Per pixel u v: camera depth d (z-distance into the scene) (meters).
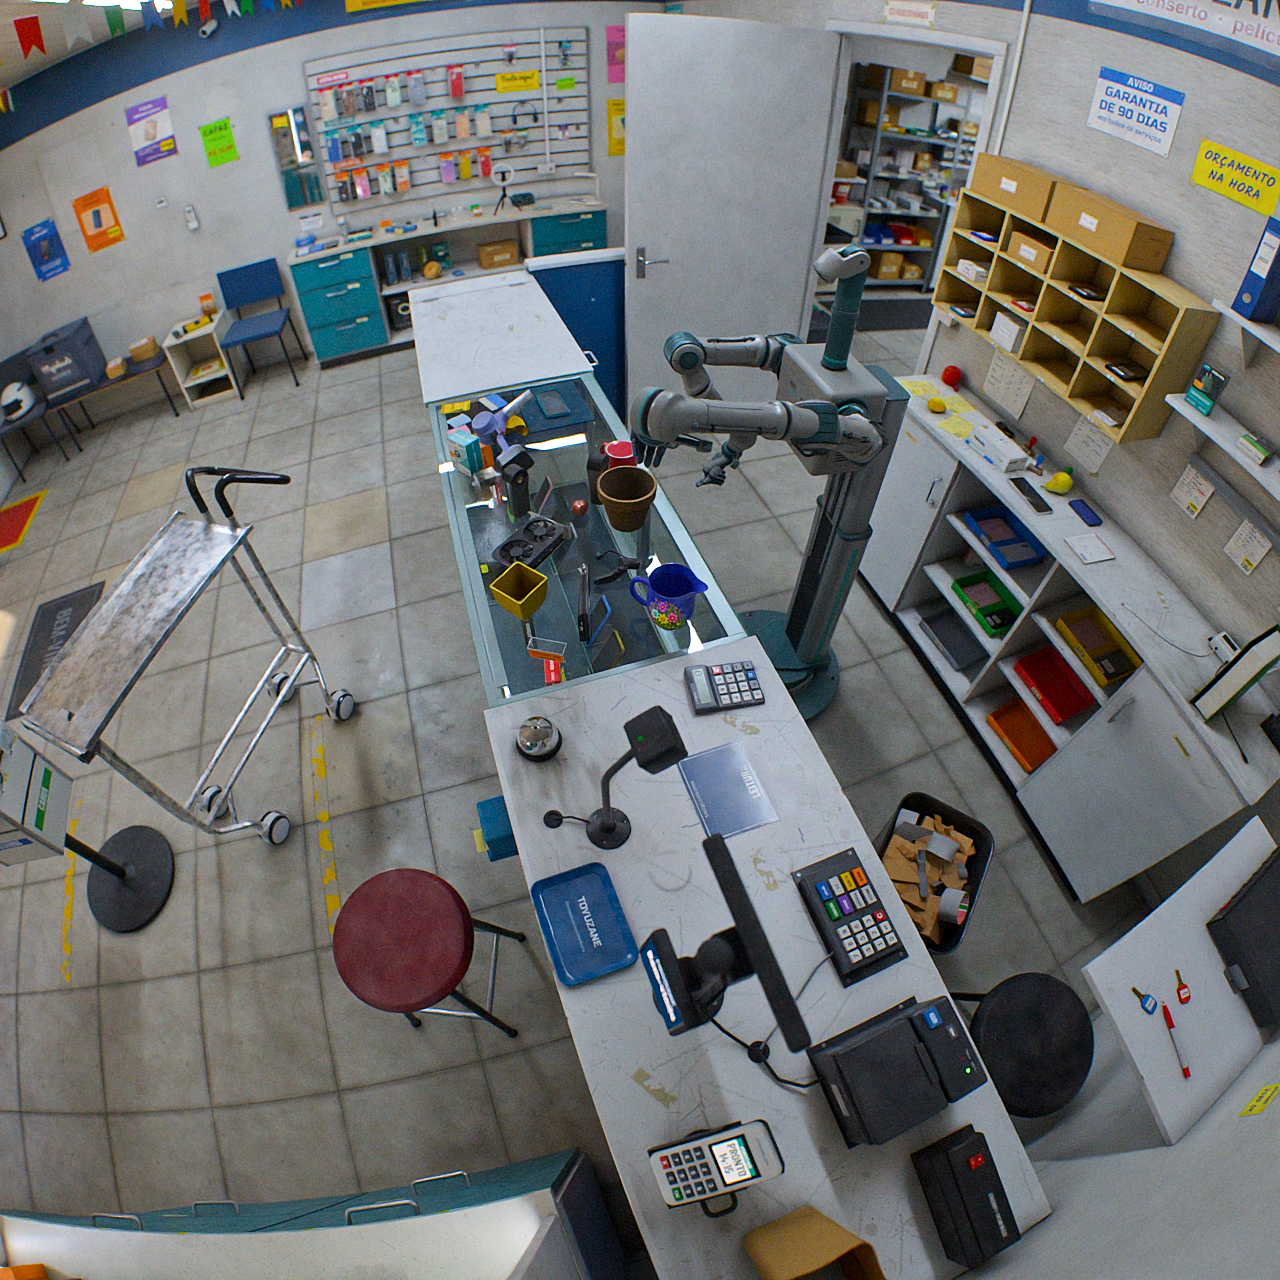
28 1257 0.448
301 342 4.120
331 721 2.226
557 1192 0.834
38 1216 0.816
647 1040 0.813
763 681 1.223
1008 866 1.870
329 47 2.668
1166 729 1.307
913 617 2.439
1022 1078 0.931
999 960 1.670
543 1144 1.378
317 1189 1.229
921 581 2.342
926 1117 0.632
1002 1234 0.533
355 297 3.675
